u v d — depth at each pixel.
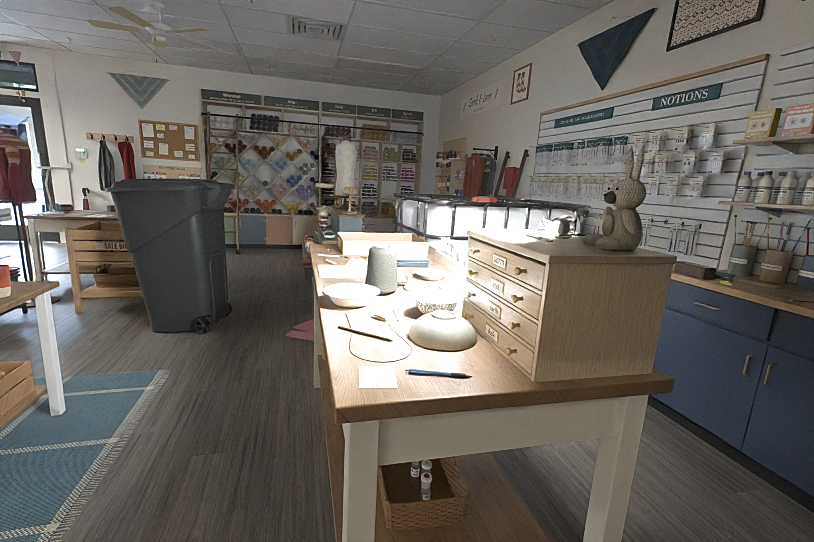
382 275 1.395
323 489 1.731
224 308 3.554
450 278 1.729
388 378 0.832
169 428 2.083
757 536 1.637
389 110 7.011
